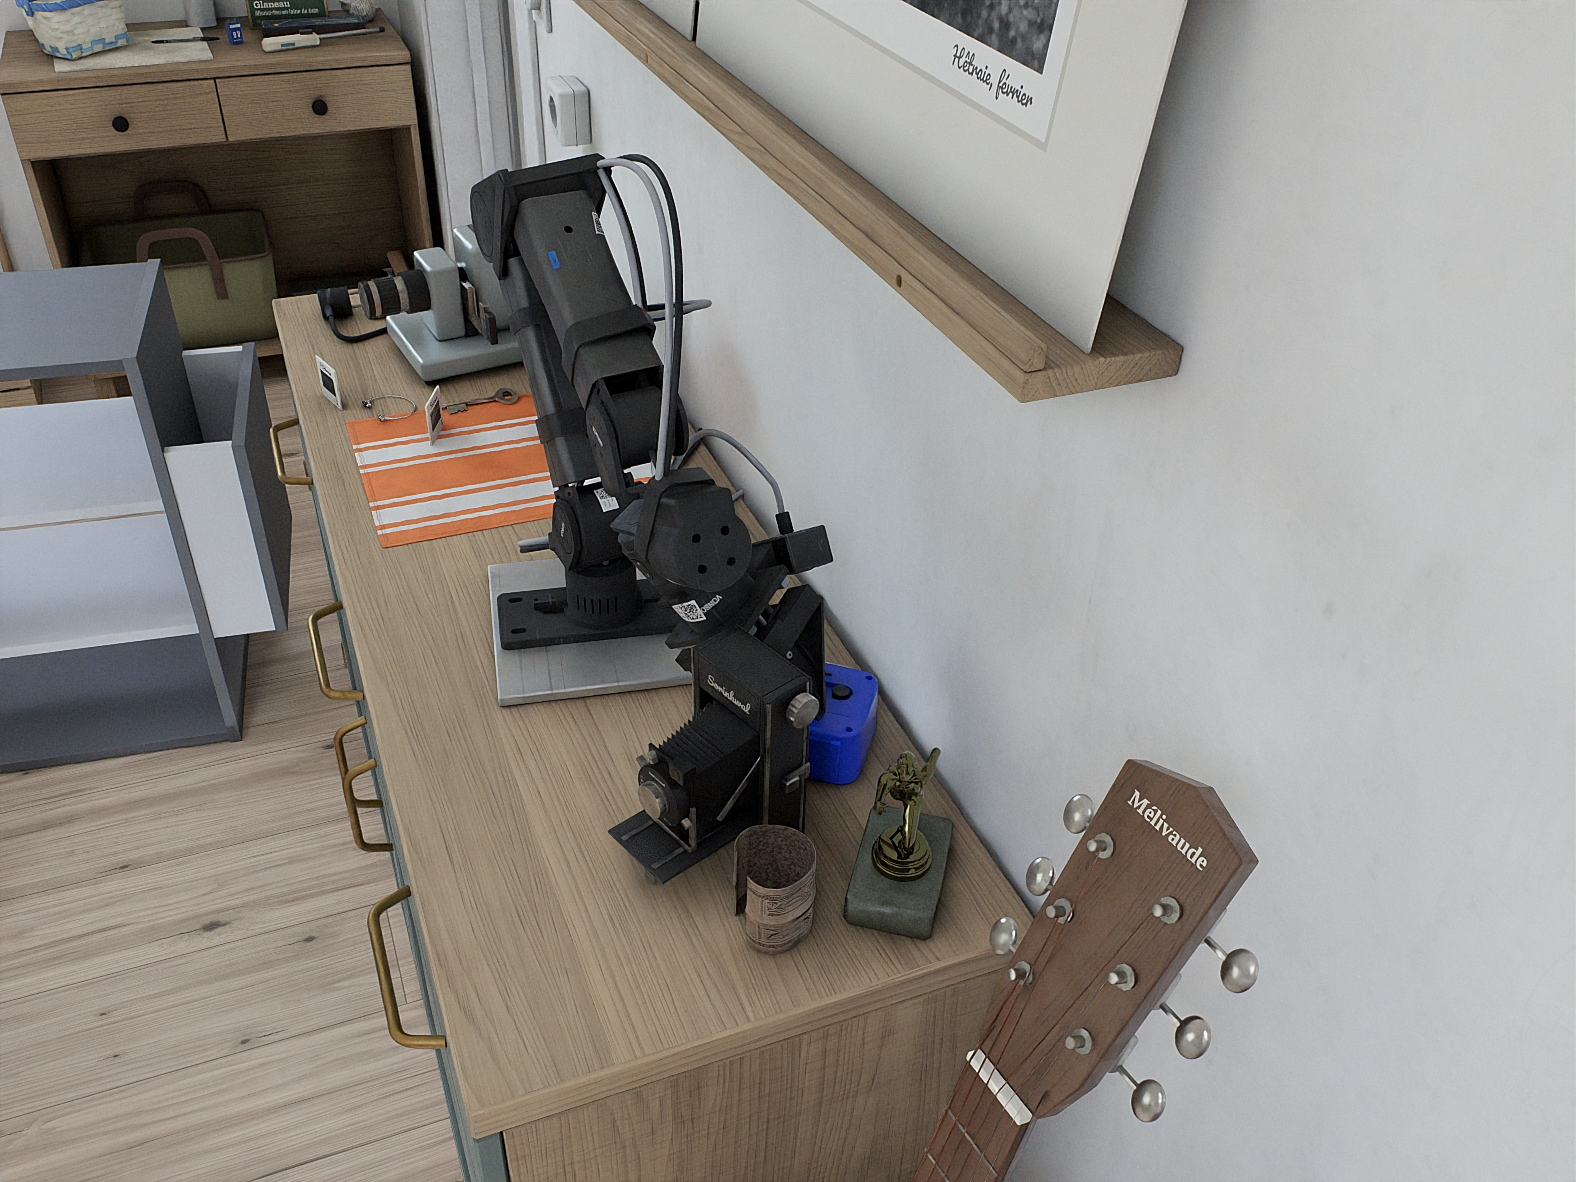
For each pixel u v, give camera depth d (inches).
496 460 59.14
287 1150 65.99
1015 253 30.19
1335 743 26.88
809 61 38.64
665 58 44.67
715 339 58.42
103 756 87.18
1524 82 20.14
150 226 127.86
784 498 54.25
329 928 76.93
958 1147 27.35
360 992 73.50
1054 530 35.29
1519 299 20.96
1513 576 22.10
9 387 119.77
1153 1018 35.55
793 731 38.65
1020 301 30.22
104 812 83.67
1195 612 30.32
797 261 48.00
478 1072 34.81
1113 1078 38.26
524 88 81.46
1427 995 25.89
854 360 45.08
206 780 86.13
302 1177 64.90
